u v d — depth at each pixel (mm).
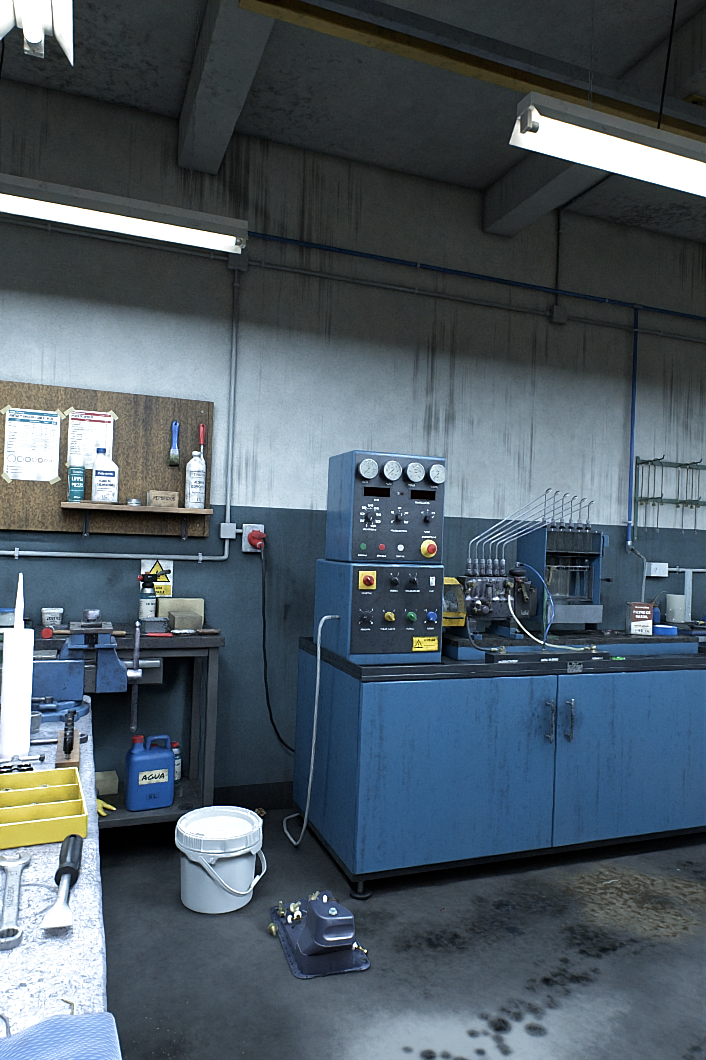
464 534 3801
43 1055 537
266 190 3414
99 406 3116
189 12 2598
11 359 3029
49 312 3080
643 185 3711
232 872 2484
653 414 4247
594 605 3354
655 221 4111
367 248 3598
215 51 2476
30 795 1045
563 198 3429
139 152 3208
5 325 3020
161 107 3184
